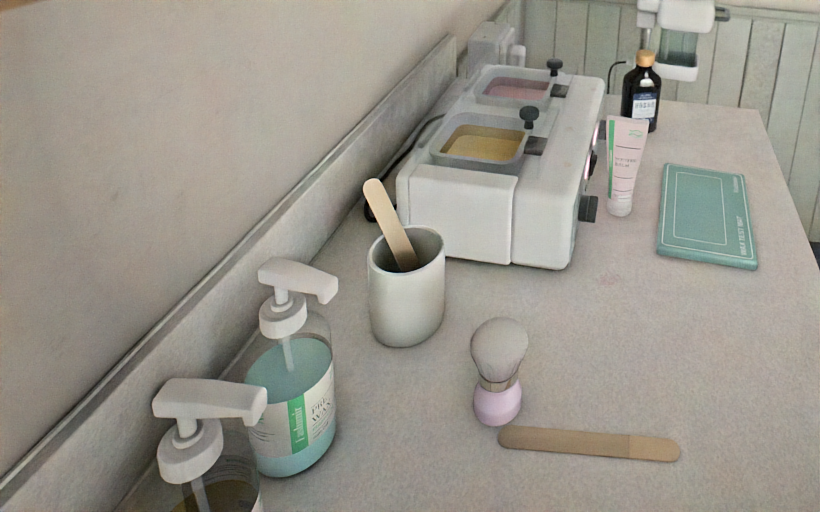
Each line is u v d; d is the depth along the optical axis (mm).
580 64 1761
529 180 641
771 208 799
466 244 645
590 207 691
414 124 917
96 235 389
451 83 1090
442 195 630
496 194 622
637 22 1349
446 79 1057
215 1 478
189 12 451
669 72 1345
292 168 614
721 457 473
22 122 334
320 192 646
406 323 537
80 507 379
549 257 637
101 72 380
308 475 437
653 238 721
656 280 654
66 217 366
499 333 476
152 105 424
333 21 669
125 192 408
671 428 493
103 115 385
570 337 573
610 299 623
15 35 325
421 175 635
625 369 543
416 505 424
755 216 779
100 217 390
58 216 361
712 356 564
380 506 421
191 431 327
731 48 1708
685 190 803
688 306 621
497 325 484
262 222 563
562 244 632
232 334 516
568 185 640
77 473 374
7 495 335
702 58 1724
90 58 372
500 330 479
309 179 637
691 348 571
